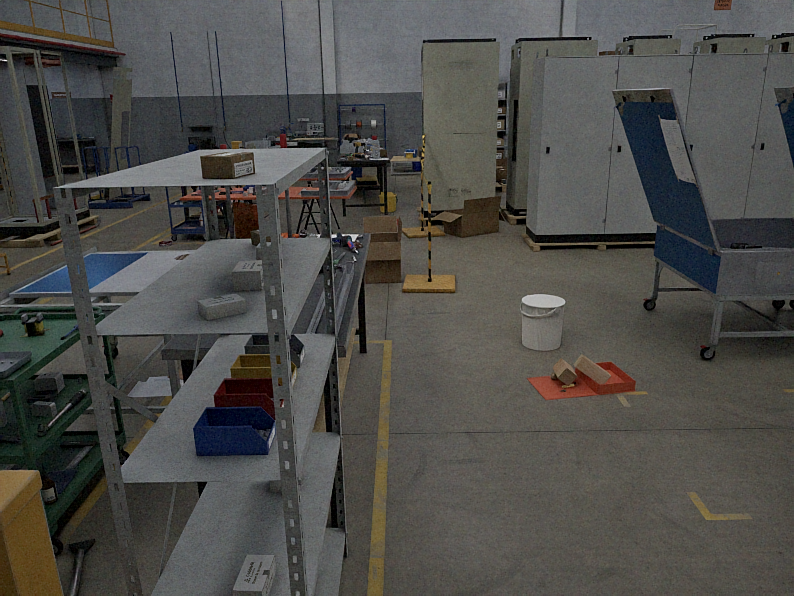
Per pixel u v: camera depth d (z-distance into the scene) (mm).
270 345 1296
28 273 6852
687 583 2366
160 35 15829
